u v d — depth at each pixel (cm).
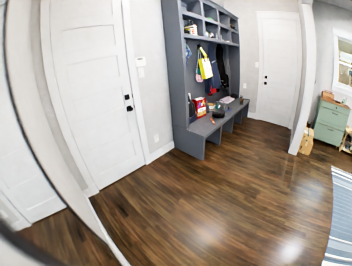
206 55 226.1
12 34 29.3
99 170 165.8
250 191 145.2
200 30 191.1
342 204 61.0
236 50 295.0
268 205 119.8
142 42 160.7
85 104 136.8
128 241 106.7
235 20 261.1
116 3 120.8
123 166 189.5
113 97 157.7
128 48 149.1
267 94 280.6
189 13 158.0
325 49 134.1
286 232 81.5
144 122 196.5
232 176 174.1
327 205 77.9
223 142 250.3
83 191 150.8
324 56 142.4
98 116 149.4
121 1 123.3
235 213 123.6
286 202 113.7
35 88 84.0
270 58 244.0
